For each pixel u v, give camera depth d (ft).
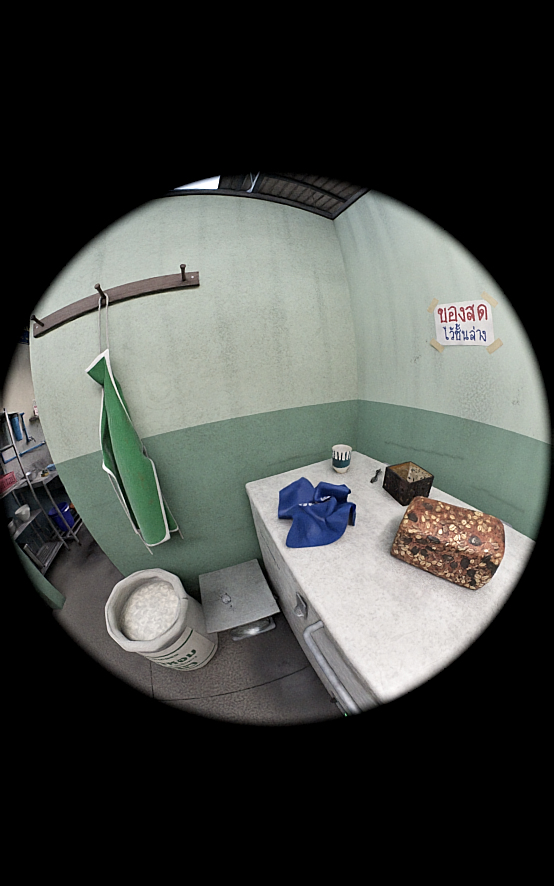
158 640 1.164
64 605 1.792
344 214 1.411
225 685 1.382
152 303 1.447
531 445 0.663
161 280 1.339
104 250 0.850
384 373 2.279
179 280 1.421
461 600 0.538
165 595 2.013
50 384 1.157
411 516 0.956
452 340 1.221
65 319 0.973
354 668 0.472
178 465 2.160
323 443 2.911
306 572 1.089
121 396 1.580
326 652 0.873
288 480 2.301
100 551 3.921
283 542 1.380
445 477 1.704
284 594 1.851
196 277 1.479
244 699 1.167
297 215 1.489
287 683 1.436
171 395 1.893
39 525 3.050
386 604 0.740
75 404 1.404
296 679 1.491
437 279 1.023
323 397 2.659
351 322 2.446
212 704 1.018
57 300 0.824
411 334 1.670
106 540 1.968
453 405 1.460
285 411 2.498
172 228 1.090
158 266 1.280
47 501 3.919
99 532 1.895
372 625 0.648
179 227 1.118
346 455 2.160
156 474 1.878
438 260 0.870
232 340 1.957
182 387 1.916
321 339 2.362
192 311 1.665
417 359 1.728
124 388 1.640
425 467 1.980
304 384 2.482
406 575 0.874
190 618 1.721
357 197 0.998
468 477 1.400
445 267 0.855
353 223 1.420
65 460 1.484
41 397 1.127
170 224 1.048
